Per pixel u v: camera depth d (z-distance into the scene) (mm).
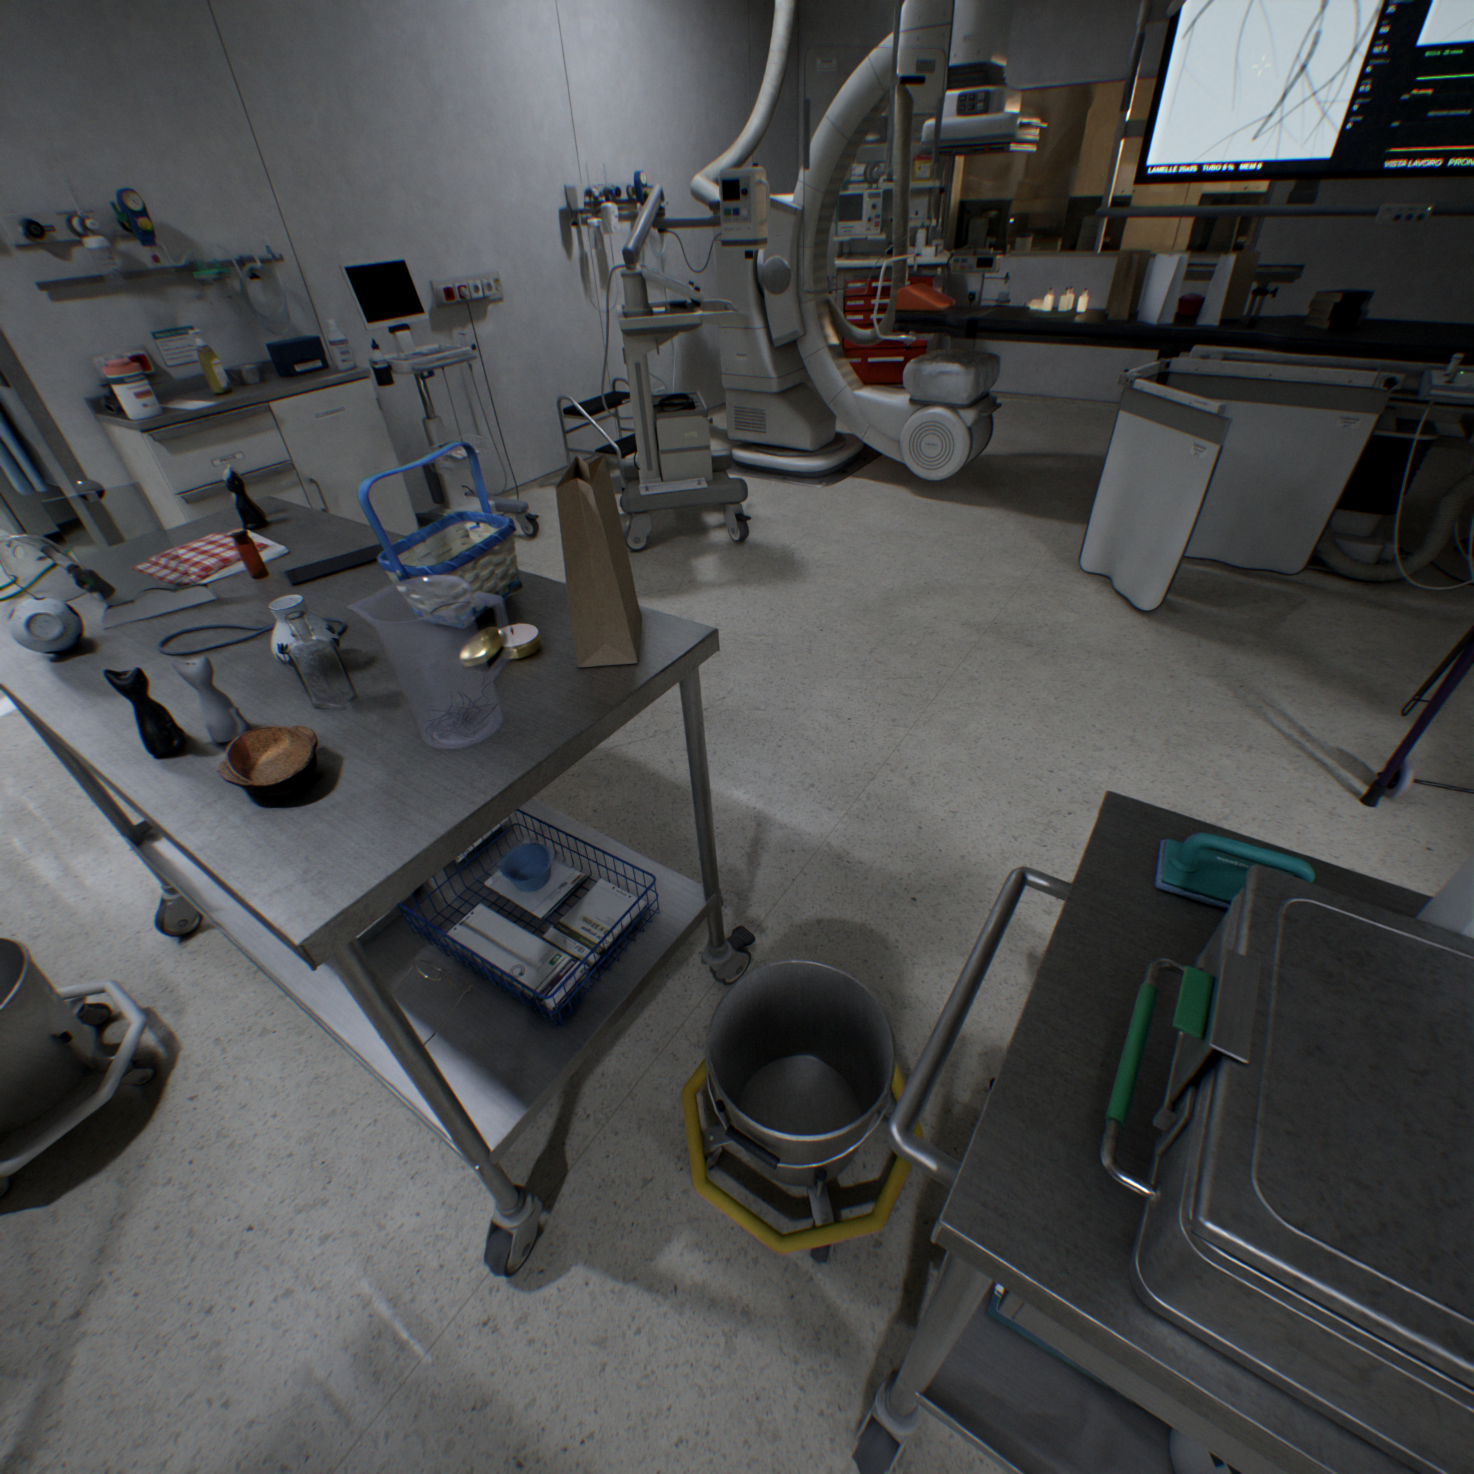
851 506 3847
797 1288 1132
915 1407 898
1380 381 2453
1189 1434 494
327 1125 1372
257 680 982
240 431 2632
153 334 2626
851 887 1778
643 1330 1098
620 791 2106
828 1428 998
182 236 2604
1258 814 1901
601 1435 1003
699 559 3394
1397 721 2181
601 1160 1300
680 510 3927
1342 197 3927
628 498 3317
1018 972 1564
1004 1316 865
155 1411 1040
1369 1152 368
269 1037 1527
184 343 2712
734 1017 1203
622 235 4280
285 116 2740
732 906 1750
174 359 2702
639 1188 1260
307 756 819
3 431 3511
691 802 2053
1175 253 2953
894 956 1614
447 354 3135
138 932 1771
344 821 745
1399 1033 418
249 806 771
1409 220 2638
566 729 854
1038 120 3050
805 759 2181
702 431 3287
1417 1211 346
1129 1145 496
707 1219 1216
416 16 2996
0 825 2121
